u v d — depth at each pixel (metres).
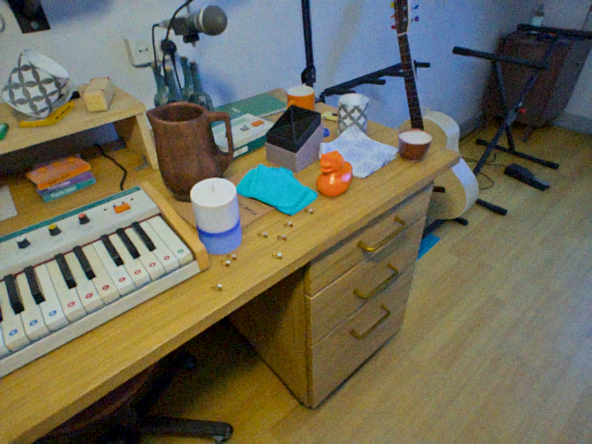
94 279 0.553
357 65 1.599
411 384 1.215
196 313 0.555
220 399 1.199
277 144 0.863
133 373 0.505
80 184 0.838
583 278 1.544
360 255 0.834
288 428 1.122
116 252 0.582
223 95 1.238
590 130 2.541
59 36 0.880
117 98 0.828
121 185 0.838
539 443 1.065
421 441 1.080
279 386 1.226
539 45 2.163
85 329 0.526
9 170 0.934
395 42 1.697
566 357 1.269
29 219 0.759
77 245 0.599
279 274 0.628
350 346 1.044
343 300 0.880
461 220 1.835
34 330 0.485
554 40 1.920
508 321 1.392
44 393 0.466
